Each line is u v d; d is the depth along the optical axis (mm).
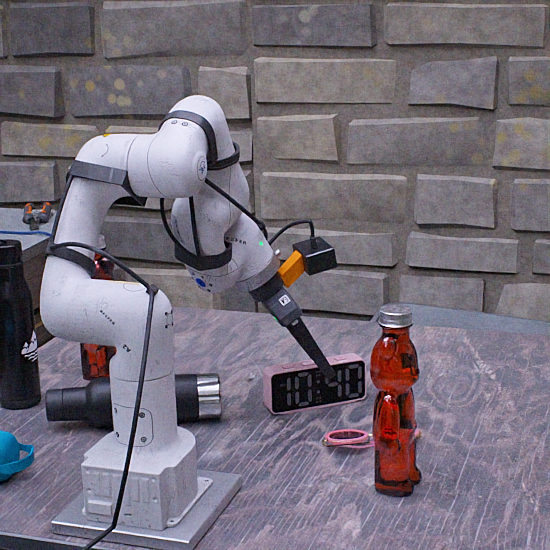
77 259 1423
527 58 2698
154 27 2995
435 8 2722
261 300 1687
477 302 2892
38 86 3130
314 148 2917
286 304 1664
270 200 2994
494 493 1481
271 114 2943
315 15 2821
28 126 3186
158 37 2999
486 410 1742
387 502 1465
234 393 1838
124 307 1361
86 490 1396
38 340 2711
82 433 1703
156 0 2984
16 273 1751
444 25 2730
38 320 2706
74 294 1389
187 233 1553
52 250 1413
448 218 2856
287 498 1484
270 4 2866
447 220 2858
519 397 1788
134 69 3050
